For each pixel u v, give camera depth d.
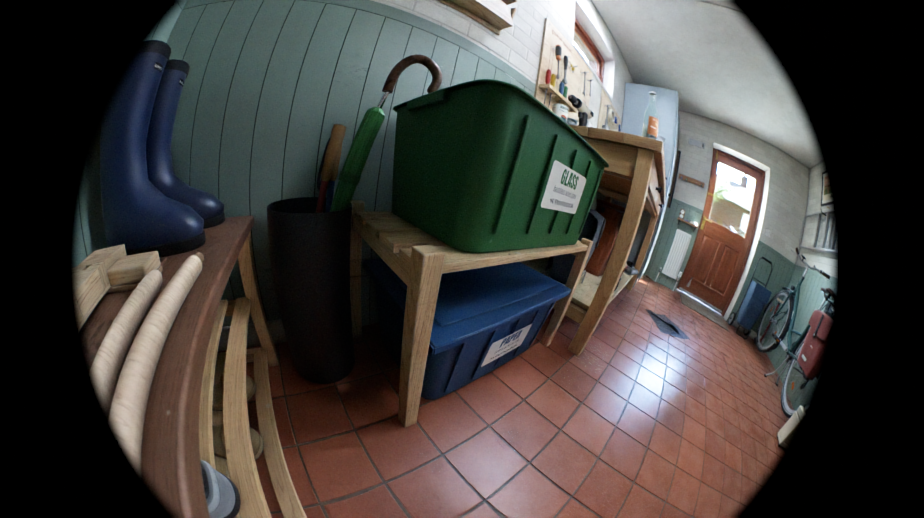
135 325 0.052
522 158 0.349
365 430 0.438
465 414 0.546
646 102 1.355
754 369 0.569
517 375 0.716
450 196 0.380
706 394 0.532
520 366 0.760
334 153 0.438
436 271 0.327
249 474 0.114
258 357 0.446
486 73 0.669
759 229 0.990
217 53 0.172
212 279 0.164
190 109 0.202
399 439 0.438
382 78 0.495
